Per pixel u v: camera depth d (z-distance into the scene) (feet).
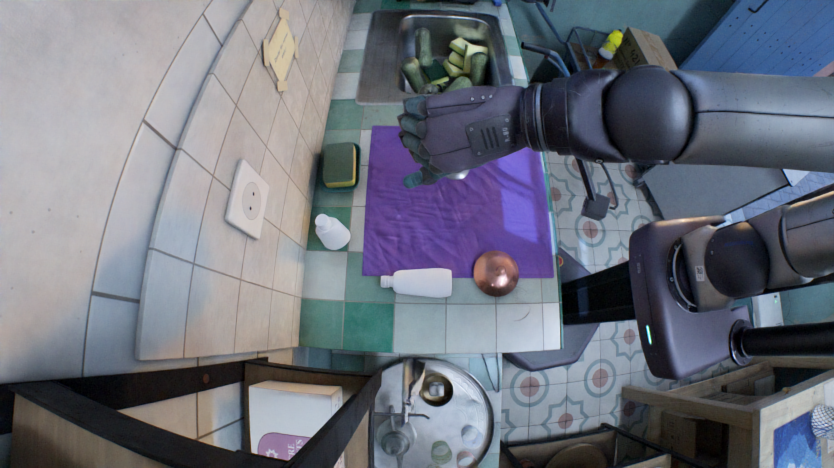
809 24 2.148
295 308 1.830
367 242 2.063
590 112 0.659
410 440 2.272
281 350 1.667
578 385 4.293
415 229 2.094
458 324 1.911
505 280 1.912
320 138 2.240
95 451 0.261
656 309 1.341
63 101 0.384
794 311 3.429
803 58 2.641
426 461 2.441
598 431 3.755
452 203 2.153
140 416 0.587
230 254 1.118
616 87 0.607
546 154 5.535
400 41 2.778
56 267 0.402
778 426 1.624
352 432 0.713
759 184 2.775
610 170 5.474
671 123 0.519
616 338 4.515
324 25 2.016
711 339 1.241
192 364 0.871
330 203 2.148
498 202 2.158
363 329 1.896
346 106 2.409
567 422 4.111
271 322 1.482
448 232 2.088
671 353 1.239
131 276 0.634
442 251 2.048
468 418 2.574
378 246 2.056
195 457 0.292
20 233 0.321
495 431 2.538
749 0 2.293
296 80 1.664
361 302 1.947
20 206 0.319
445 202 2.154
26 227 0.333
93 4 0.388
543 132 0.735
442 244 2.063
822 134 0.311
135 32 0.535
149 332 0.652
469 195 2.173
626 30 3.917
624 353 4.426
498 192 2.181
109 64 0.483
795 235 0.650
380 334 1.888
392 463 2.431
